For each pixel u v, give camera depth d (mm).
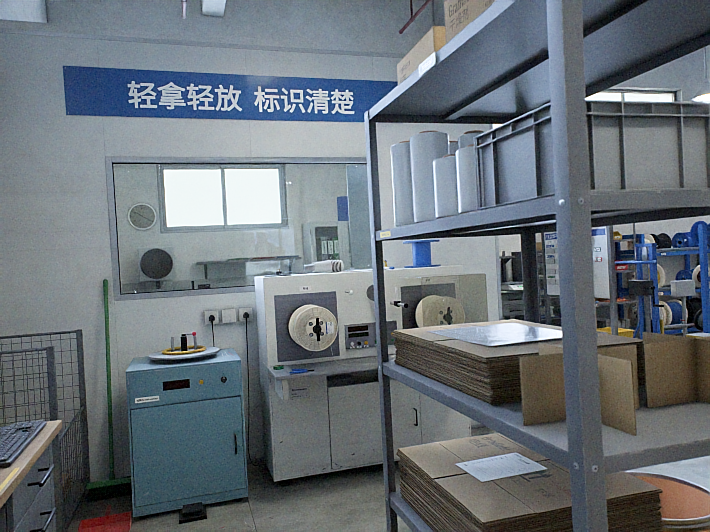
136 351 3612
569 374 937
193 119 3718
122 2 6440
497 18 1168
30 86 3447
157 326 3649
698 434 1017
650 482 2141
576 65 914
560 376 1137
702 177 1092
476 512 1352
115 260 3575
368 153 1843
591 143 1012
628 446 972
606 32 1241
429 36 1562
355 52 4040
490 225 1681
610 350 1172
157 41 3654
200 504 3076
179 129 3692
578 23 915
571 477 949
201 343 3728
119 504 3282
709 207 1347
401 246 4140
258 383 3835
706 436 1005
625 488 1447
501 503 1393
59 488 2655
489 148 1230
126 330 3596
